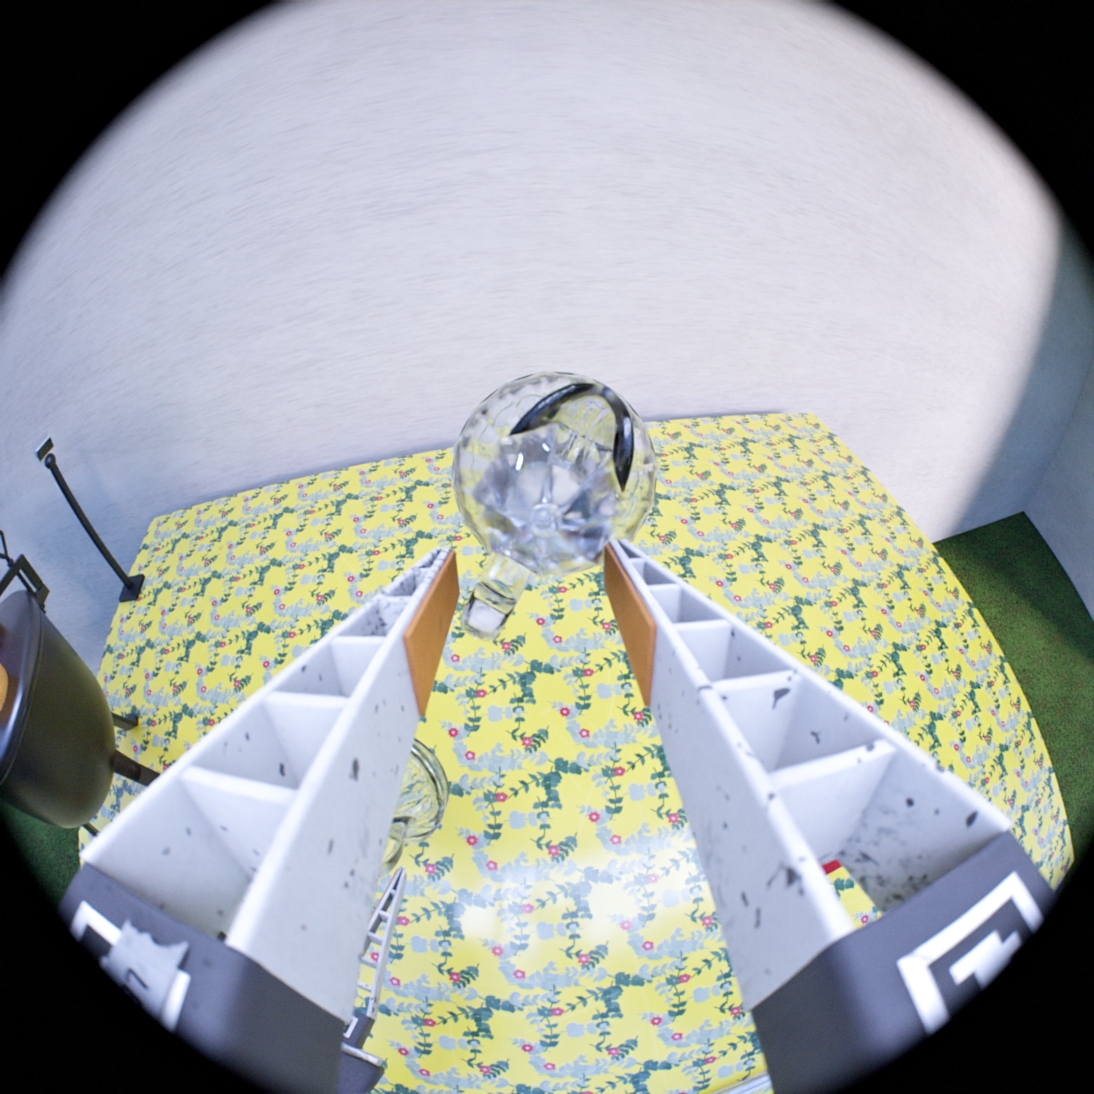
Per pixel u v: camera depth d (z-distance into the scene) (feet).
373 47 1.056
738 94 1.529
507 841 1.378
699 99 1.582
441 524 2.426
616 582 0.299
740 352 3.020
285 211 1.688
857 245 2.375
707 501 2.545
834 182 1.984
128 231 1.256
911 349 3.160
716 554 2.273
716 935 1.089
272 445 2.748
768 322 2.854
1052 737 3.297
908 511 5.173
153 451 2.413
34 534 2.279
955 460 4.603
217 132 1.104
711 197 2.118
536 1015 0.906
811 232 2.310
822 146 1.767
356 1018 0.335
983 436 4.371
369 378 2.624
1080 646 4.203
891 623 1.937
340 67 1.101
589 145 1.812
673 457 2.823
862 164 1.827
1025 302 2.648
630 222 2.215
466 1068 0.713
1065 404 4.295
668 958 1.048
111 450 2.236
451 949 1.081
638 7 1.032
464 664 1.870
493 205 2.014
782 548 2.299
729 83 1.468
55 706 0.676
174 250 1.538
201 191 1.352
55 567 2.642
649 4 1.006
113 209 1.067
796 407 3.493
